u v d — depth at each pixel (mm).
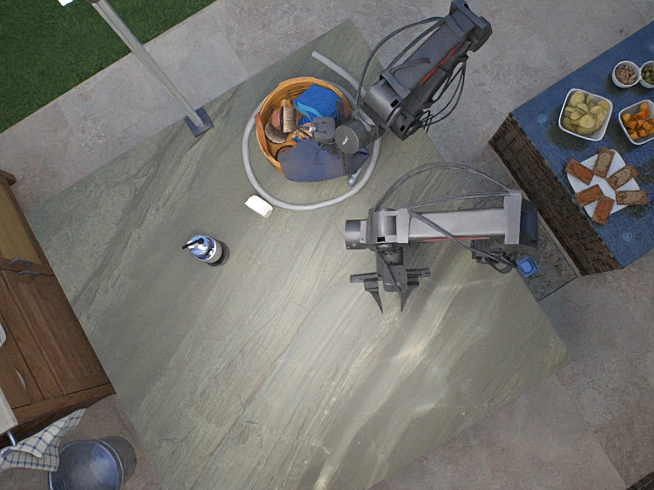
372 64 1460
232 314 1396
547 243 2284
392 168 1421
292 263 1404
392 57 2422
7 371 1634
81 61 2506
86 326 1412
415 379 1351
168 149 1460
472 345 1354
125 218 1443
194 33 2487
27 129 2473
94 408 2297
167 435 1366
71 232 1446
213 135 1458
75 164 2438
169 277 1416
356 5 2462
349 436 1342
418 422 1338
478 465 2187
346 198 1405
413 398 1346
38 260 2226
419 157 1421
